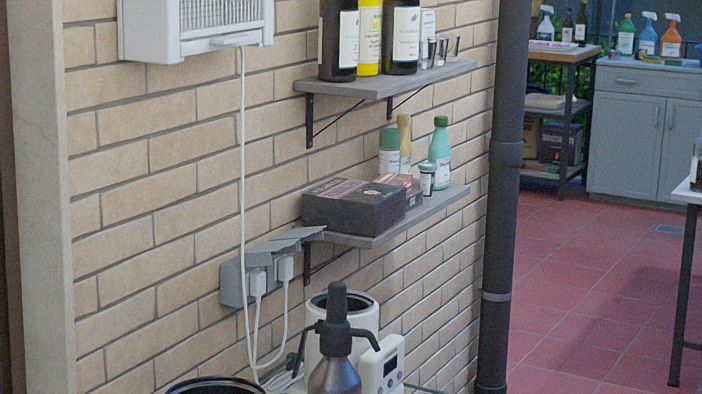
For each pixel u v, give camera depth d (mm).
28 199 1655
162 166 1855
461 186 2620
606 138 6685
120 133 1744
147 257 1854
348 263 2539
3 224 1680
